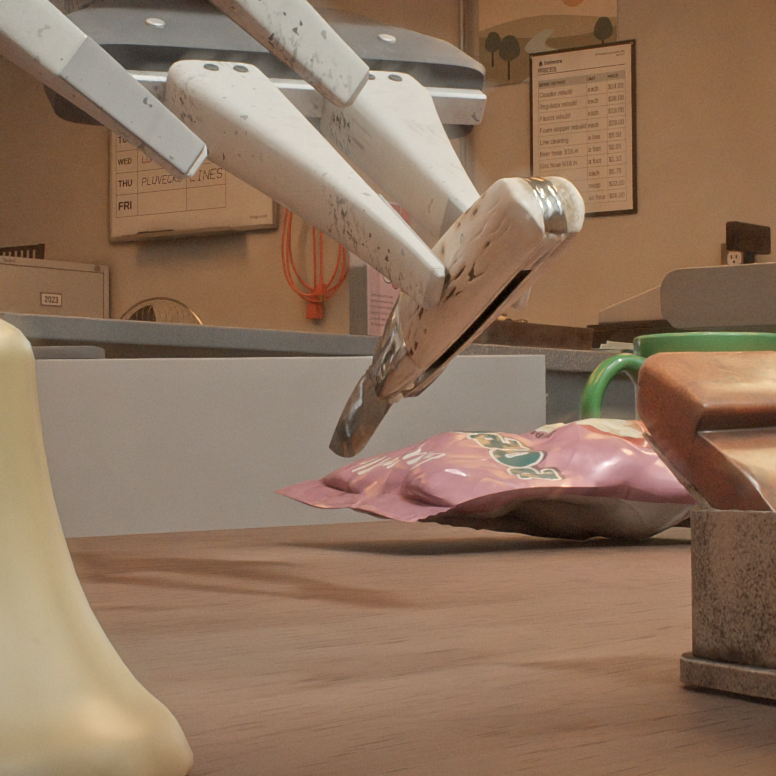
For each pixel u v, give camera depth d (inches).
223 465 60.90
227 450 60.91
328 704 12.80
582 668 14.78
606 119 201.91
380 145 23.46
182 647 16.55
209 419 60.96
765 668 12.80
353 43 25.21
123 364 61.13
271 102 23.13
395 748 10.91
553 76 205.56
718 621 13.25
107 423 61.09
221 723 11.95
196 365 61.03
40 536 9.66
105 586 24.00
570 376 139.10
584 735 11.35
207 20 24.84
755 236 172.80
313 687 13.72
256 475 60.85
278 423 60.87
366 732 11.53
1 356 9.62
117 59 23.67
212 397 60.98
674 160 197.73
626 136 200.56
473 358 60.69
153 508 60.94
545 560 28.89
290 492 34.04
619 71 201.19
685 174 197.00
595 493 32.08
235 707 12.68
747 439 13.66
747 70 193.46
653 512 32.67
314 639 17.16
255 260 227.75
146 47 23.75
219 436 60.93
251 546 33.62
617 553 30.66
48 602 9.51
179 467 60.95
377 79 24.55
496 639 17.06
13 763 8.75
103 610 20.41
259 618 19.33
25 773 8.75
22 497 9.60
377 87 24.29
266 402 60.91
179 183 233.90
